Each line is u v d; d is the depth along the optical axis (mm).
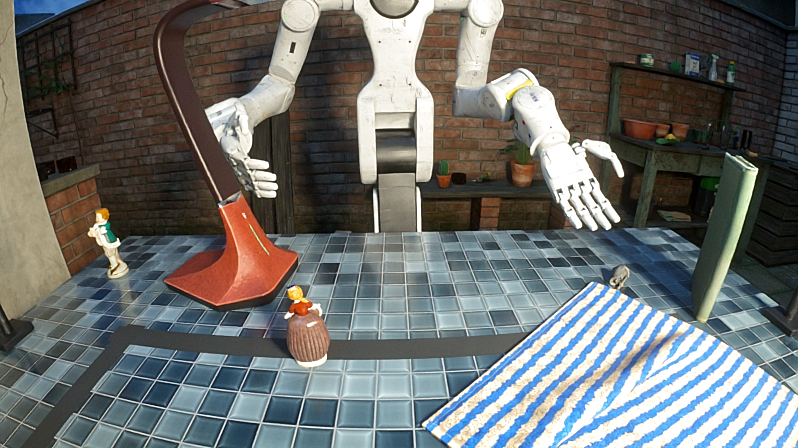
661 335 332
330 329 392
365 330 390
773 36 1662
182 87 390
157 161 2237
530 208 2339
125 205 2378
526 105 566
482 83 916
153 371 312
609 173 2152
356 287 476
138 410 261
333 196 2335
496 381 305
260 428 262
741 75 1842
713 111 1984
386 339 375
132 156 2219
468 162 2228
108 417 247
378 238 626
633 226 1845
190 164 2250
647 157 1677
